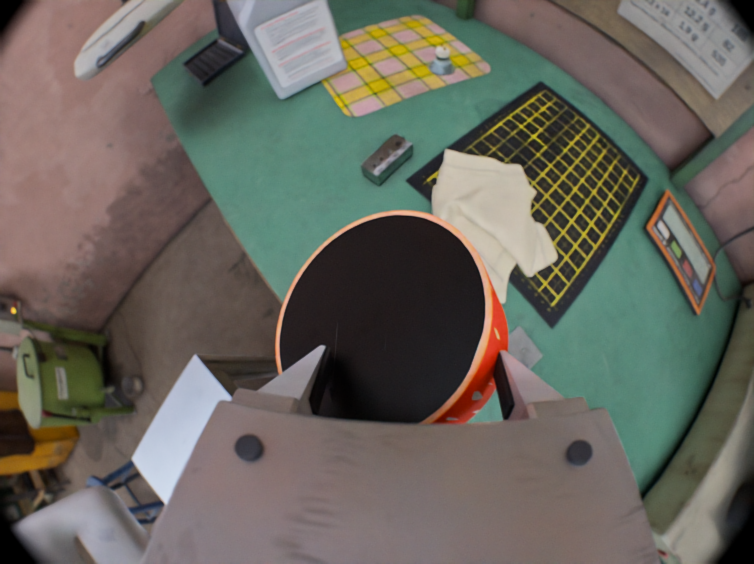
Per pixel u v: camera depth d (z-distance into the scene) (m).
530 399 0.082
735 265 0.296
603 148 0.386
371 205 0.397
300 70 0.426
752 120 0.128
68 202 0.717
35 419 0.555
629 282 0.332
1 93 0.229
